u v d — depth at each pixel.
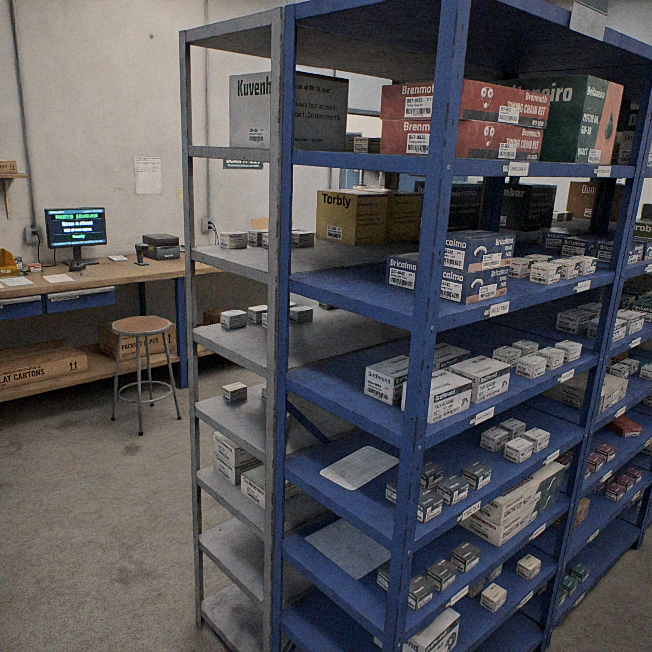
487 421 1.861
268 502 1.623
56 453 3.292
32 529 2.643
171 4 4.181
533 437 1.671
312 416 1.841
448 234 1.238
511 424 1.747
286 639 1.993
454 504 1.409
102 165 4.136
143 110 4.236
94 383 4.264
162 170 4.451
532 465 1.607
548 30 1.204
